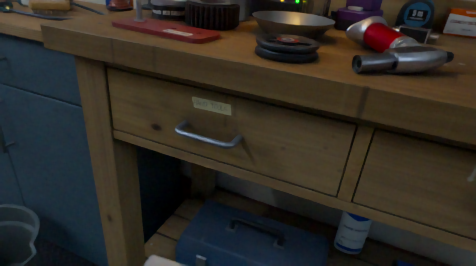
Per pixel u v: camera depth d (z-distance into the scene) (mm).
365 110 376
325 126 440
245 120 488
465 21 699
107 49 495
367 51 521
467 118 337
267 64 412
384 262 979
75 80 754
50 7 836
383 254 1007
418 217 441
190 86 503
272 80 407
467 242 428
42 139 910
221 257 785
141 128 583
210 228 840
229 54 441
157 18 644
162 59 462
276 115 463
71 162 899
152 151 1054
